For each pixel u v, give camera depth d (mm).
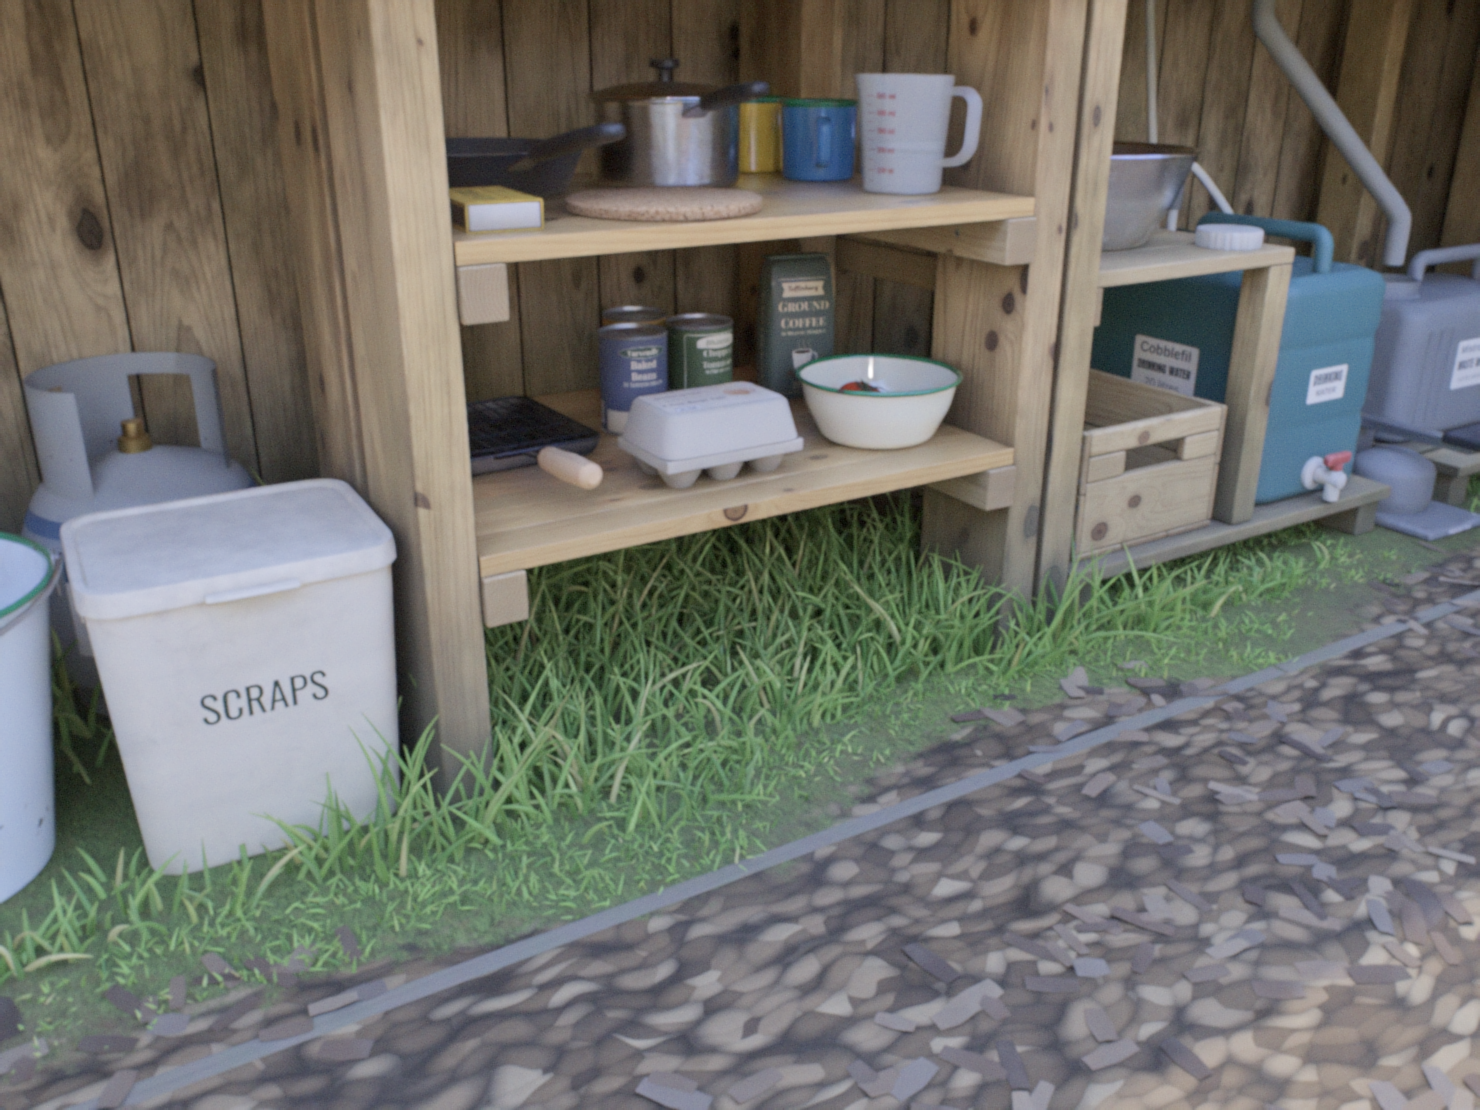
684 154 1320
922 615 1410
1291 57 1784
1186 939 996
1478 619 1553
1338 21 2351
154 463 1289
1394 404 1965
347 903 1035
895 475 1292
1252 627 1519
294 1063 873
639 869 1072
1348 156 1887
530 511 1181
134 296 1434
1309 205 2472
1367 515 1813
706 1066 871
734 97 1184
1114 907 1026
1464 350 1996
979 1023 910
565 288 1707
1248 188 2362
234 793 1062
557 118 1628
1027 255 1285
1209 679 1400
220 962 966
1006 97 1283
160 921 1013
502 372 1698
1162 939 996
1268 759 1248
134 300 1435
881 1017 913
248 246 1481
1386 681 1401
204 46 1393
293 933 1000
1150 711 1336
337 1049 883
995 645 1461
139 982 947
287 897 1042
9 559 1098
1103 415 1759
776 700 1340
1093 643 1480
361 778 1117
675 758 1214
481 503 1202
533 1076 862
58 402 1205
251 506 1147
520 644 1349
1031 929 1007
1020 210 1270
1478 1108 839
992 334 1367
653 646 1427
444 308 991
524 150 1389
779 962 970
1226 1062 876
